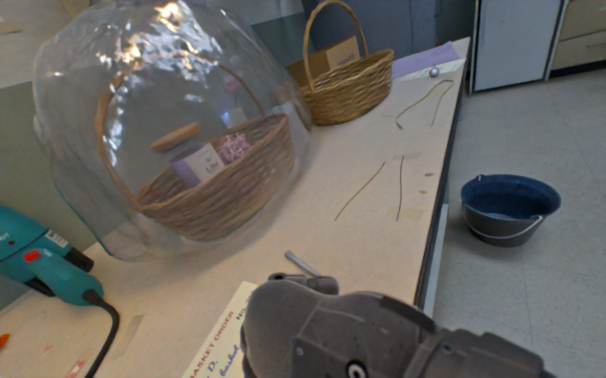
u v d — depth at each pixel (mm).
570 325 716
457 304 878
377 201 251
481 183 1073
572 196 1054
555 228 968
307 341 83
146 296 269
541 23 1778
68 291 272
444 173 249
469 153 1585
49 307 335
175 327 214
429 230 196
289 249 242
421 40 918
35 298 377
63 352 245
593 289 765
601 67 1807
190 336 200
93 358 221
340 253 212
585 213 972
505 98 2012
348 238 223
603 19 1618
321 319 85
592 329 692
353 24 930
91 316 278
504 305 820
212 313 211
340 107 476
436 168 259
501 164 1386
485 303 847
